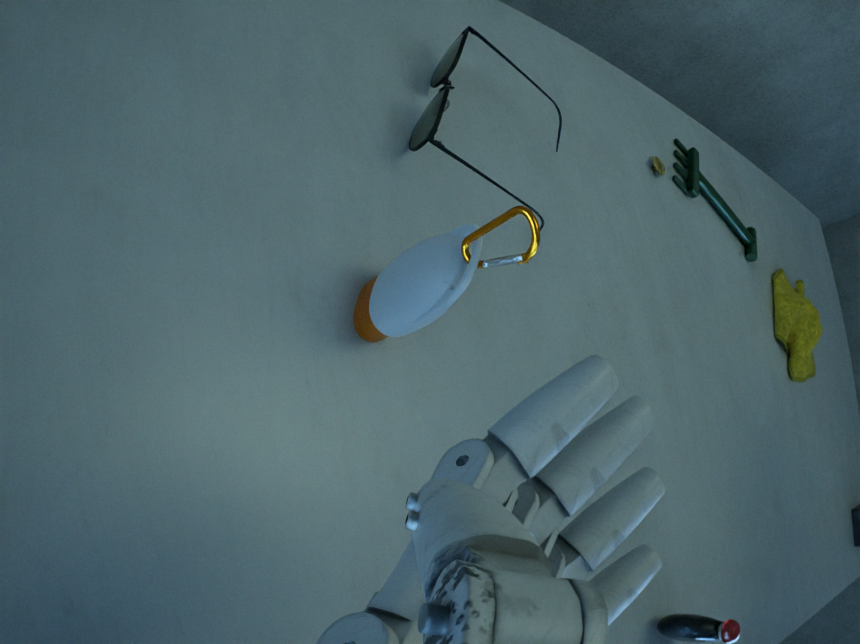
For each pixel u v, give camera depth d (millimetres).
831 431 780
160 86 305
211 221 306
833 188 1237
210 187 311
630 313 502
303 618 275
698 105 948
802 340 693
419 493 79
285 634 267
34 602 201
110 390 253
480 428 374
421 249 296
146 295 276
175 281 287
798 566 614
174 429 267
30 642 195
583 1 713
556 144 507
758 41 756
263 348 306
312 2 390
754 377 628
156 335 274
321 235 345
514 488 114
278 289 320
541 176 480
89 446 239
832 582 678
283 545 282
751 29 731
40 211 249
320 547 293
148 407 262
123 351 262
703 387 548
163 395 268
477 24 495
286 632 267
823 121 955
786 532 606
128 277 272
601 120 568
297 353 317
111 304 263
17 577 200
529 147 482
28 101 254
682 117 704
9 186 241
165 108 305
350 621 88
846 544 741
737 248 690
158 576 240
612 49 814
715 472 527
